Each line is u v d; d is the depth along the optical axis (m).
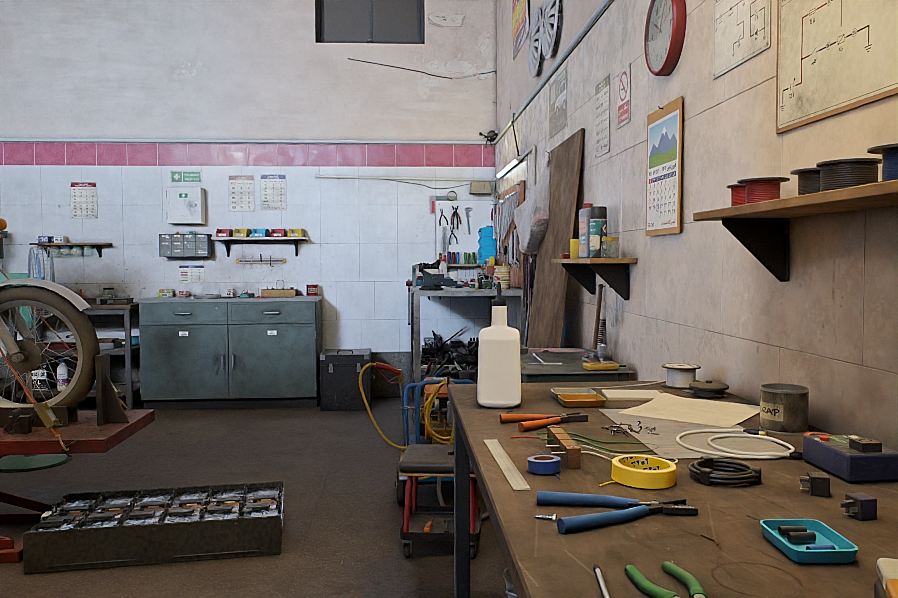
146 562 2.967
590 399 1.771
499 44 6.343
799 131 1.572
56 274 6.361
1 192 6.302
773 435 1.425
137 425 3.320
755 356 1.775
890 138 1.281
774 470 1.189
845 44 1.398
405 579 2.820
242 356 6.042
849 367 1.403
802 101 1.549
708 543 0.885
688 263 2.184
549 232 3.875
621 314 2.852
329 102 6.465
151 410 3.523
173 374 6.012
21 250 6.333
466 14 6.513
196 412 5.970
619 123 2.847
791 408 1.423
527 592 0.761
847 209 1.341
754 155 1.772
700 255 2.096
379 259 6.540
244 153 6.424
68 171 6.332
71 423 3.247
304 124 6.459
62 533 2.903
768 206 1.356
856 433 1.383
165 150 6.378
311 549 3.119
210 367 6.029
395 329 6.575
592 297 3.282
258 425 5.485
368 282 6.542
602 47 3.089
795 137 1.588
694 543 0.885
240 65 6.402
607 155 3.027
